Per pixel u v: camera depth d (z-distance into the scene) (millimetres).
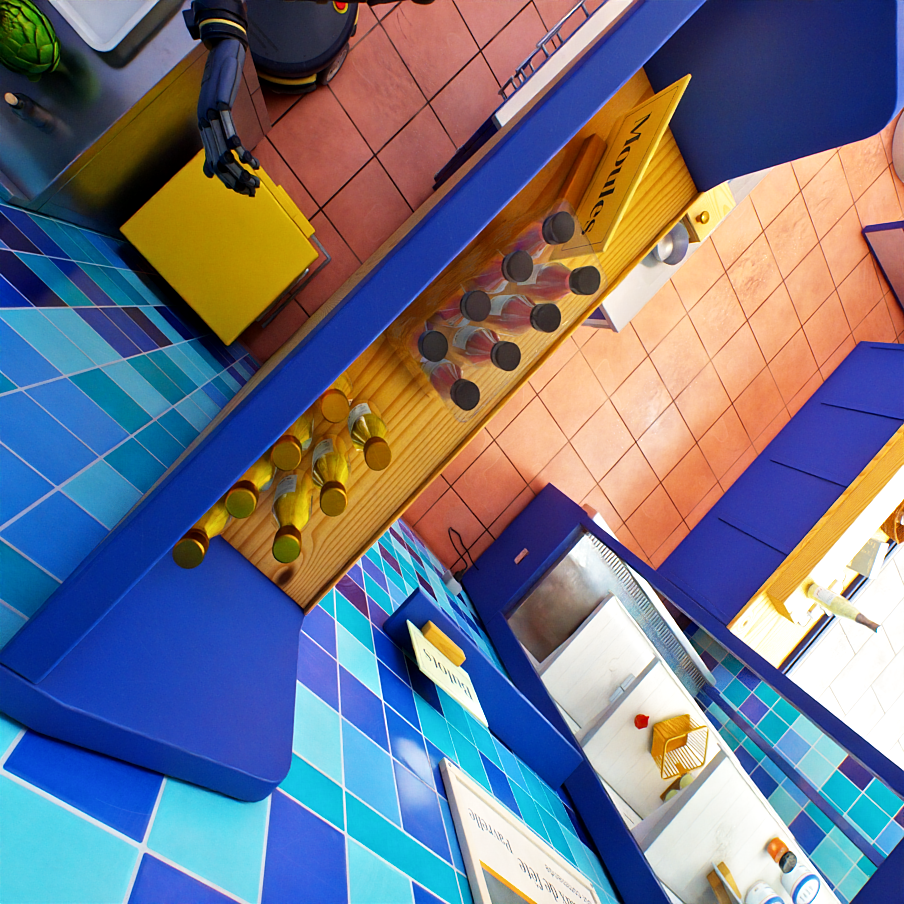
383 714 779
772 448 2881
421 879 576
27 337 659
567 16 1312
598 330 2414
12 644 314
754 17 547
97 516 534
